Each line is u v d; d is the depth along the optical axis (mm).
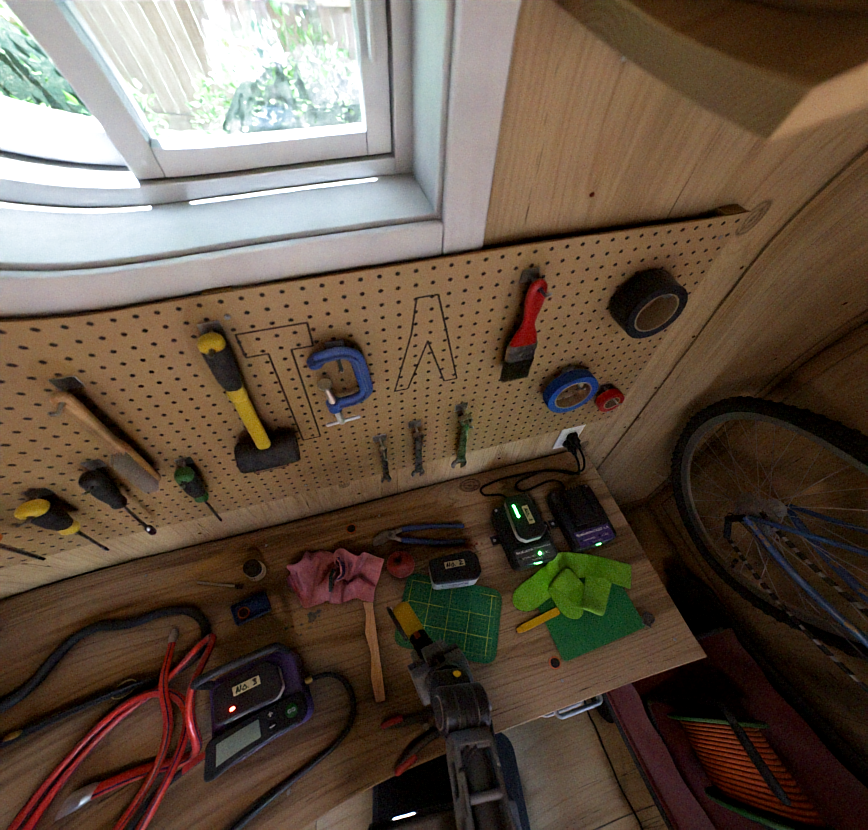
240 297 568
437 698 662
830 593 1492
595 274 724
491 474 1317
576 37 467
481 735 623
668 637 1069
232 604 1084
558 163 573
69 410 586
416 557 1167
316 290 593
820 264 942
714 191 689
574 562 1169
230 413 744
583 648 1046
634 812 1585
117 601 1079
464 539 1187
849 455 980
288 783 890
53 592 1094
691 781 1476
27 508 739
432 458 1097
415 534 1203
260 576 1106
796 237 844
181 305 552
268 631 1051
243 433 798
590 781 1612
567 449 1288
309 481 1011
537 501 1271
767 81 278
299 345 664
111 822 898
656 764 1389
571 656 1035
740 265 863
